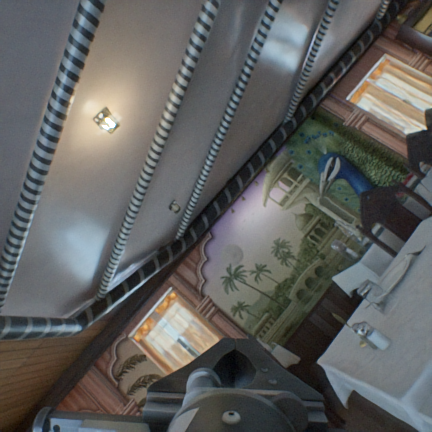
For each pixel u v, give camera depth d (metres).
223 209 4.064
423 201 2.171
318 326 3.827
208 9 1.790
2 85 1.266
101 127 1.808
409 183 2.723
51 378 3.622
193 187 3.393
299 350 3.776
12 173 1.554
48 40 1.296
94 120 1.737
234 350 0.216
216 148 3.017
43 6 1.205
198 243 4.230
